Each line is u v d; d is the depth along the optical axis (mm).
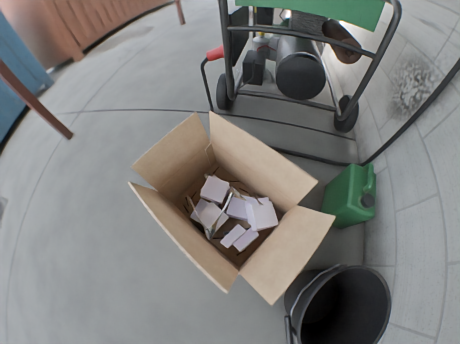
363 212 420
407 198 379
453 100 180
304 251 365
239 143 515
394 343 204
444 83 189
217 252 486
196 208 653
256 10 765
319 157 743
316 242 362
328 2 306
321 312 478
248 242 542
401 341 186
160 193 589
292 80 636
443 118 229
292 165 414
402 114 419
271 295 325
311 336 371
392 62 427
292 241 411
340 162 720
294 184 453
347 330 330
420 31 219
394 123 471
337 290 502
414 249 298
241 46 669
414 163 362
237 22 511
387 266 391
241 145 515
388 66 460
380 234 482
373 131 626
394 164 469
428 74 253
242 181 716
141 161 464
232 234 553
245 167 581
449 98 193
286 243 419
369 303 328
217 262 406
